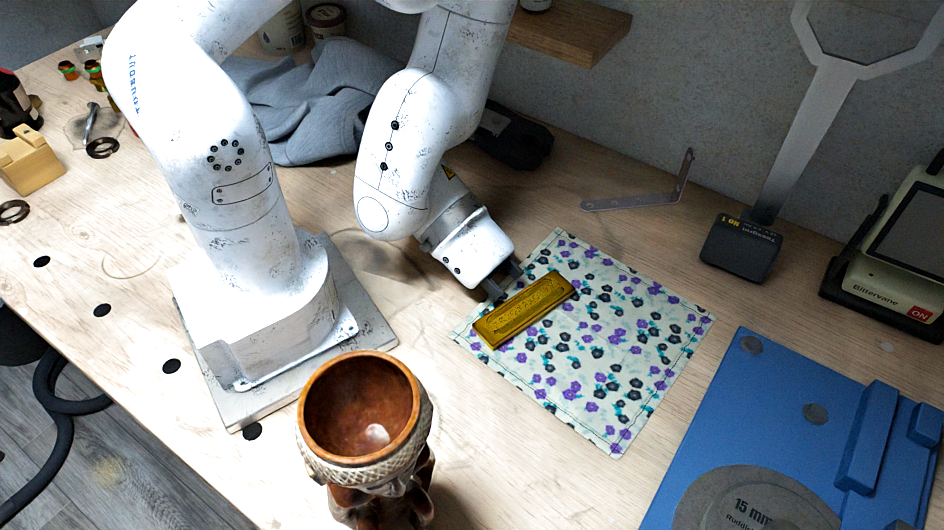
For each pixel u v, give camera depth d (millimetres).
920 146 598
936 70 551
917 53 494
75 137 849
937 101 565
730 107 690
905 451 523
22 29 1417
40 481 1343
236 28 511
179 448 551
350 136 786
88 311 652
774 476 510
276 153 812
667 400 579
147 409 576
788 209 728
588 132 834
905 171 622
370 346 604
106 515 1323
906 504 493
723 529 463
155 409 576
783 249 704
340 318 620
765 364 591
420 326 637
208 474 535
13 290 672
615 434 556
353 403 412
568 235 719
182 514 1323
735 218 665
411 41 926
